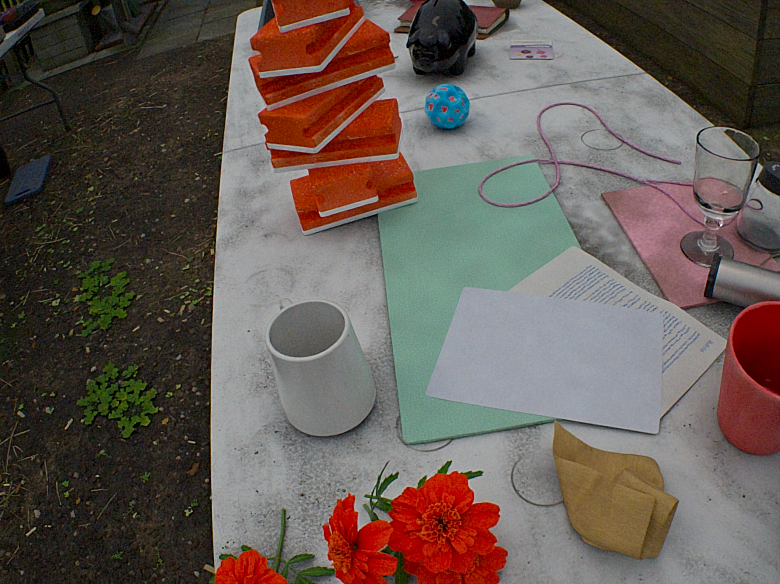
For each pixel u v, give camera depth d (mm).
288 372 487
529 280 647
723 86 2288
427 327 618
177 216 2249
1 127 3507
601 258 669
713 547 407
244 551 428
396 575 401
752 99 2158
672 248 659
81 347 1769
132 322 1825
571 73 1042
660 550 408
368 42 633
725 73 2246
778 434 420
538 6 1354
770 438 427
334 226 770
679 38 2502
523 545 439
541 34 1205
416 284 667
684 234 674
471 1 1428
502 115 944
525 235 707
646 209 717
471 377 563
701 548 409
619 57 1083
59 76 4085
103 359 1718
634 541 388
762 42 1986
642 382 529
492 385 552
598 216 725
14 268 2156
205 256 2029
